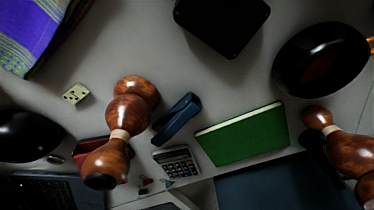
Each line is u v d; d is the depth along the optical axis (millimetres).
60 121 359
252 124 364
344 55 269
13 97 317
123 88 284
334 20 256
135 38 257
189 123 379
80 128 374
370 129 414
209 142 398
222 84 316
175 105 334
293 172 548
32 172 460
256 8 212
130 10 233
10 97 317
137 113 247
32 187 491
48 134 335
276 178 549
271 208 492
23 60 258
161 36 256
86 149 400
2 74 289
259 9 213
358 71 242
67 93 305
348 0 242
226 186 579
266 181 551
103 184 193
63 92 313
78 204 583
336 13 250
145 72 293
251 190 545
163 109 349
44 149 335
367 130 416
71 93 306
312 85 300
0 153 340
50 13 221
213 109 355
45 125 332
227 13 213
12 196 485
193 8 208
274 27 256
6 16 227
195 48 270
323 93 267
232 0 205
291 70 246
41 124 328
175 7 209
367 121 396
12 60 260
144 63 283
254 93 333
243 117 360
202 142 397
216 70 297
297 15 248
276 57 271
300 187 511
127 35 254
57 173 472
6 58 258
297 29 260
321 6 243
